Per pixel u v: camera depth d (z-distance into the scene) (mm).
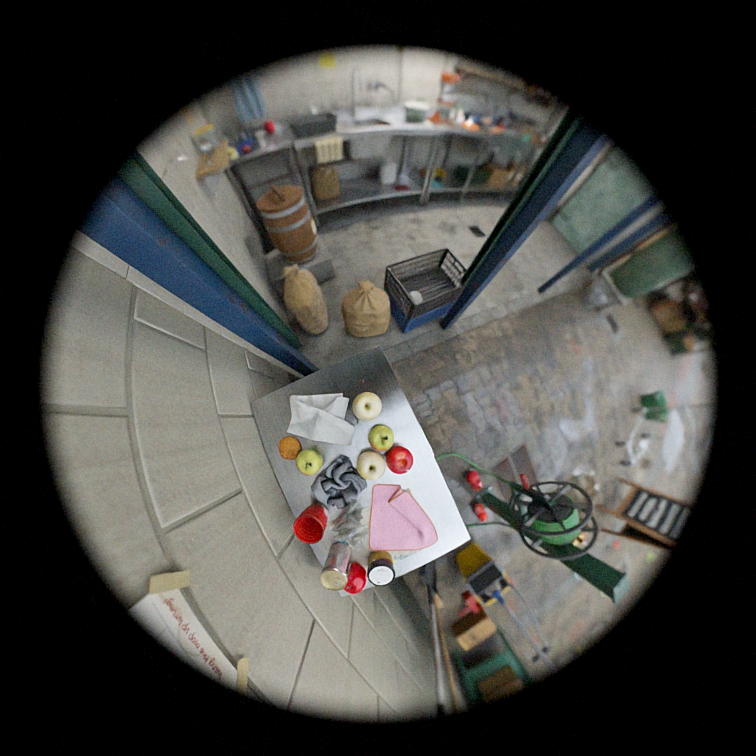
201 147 465
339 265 1631
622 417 1469
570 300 1743
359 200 1588
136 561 101
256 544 288
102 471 111
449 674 461
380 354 562
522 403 1440
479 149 1272
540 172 348
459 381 1452
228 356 494
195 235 241
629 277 1229
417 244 1736
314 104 849
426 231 1793
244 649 132
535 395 1462
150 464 175
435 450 1338
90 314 131
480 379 1466
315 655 208
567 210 1757
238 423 431
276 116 836
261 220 1691
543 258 1862
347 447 505
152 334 243
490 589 775
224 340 497
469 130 1076
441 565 1149
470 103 1035
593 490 1289
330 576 337
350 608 408
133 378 190
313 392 531
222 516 254
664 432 1463
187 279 257
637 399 1535
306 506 465
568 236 1963
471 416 1400
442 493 488
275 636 183
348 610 394
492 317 1593
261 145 834
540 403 1449
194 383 326
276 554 320
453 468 1316
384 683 265
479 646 945
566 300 1736
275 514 396
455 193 2038
